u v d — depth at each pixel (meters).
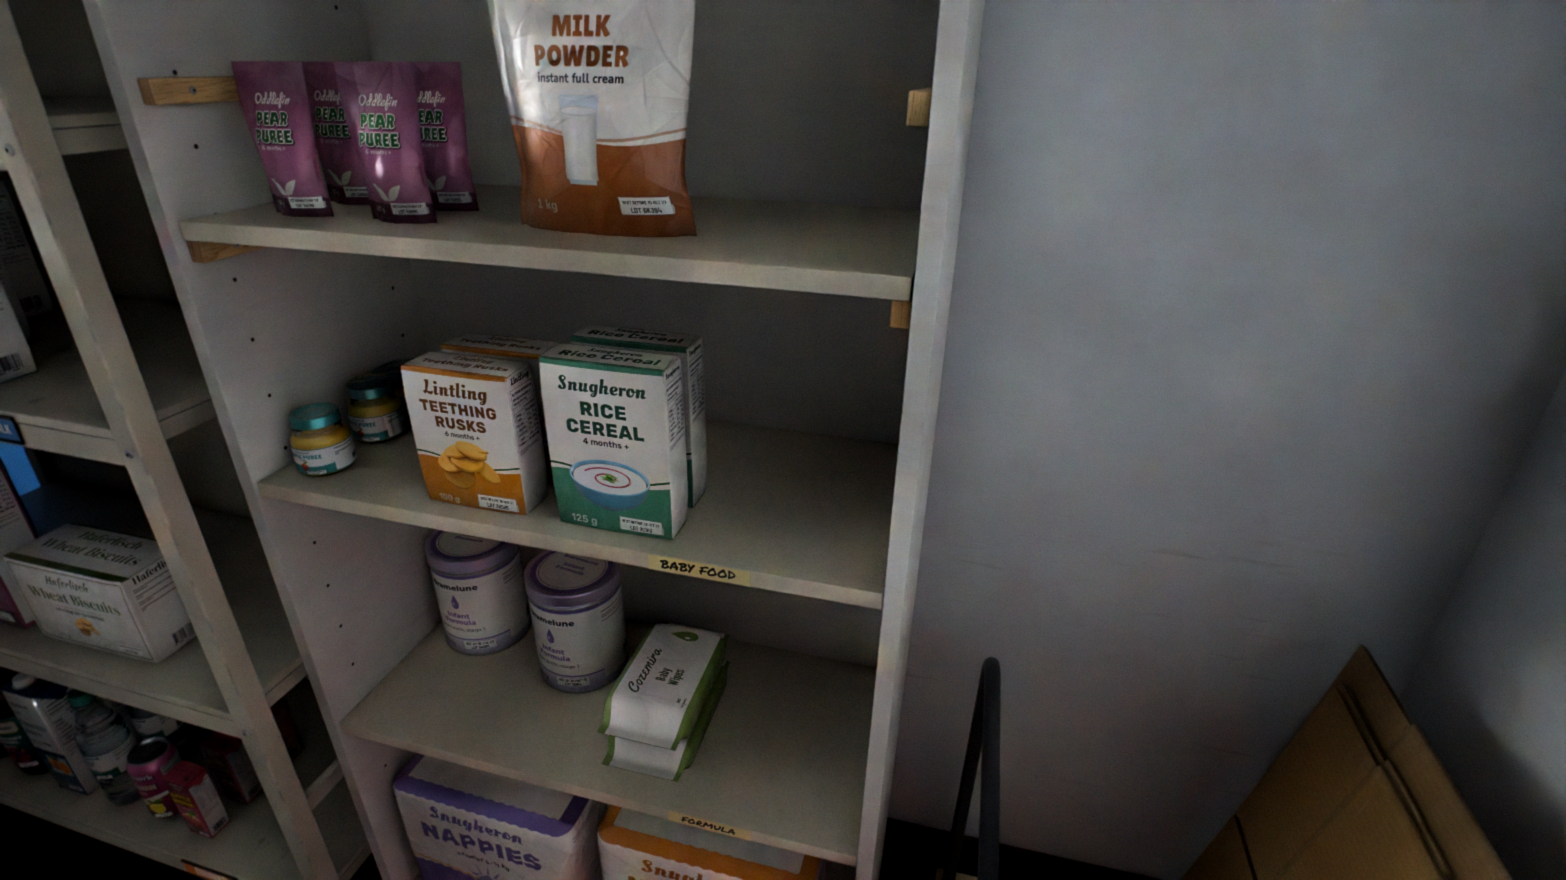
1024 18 0.731
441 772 1.061
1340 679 0.876
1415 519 0.837
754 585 0.688
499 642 1.085
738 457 0.879
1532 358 0.740
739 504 0.785
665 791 0.886
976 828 1.223
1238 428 0.846
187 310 0.718
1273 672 0.965
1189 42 0.704
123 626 0.959
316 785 1.033
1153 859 1.155
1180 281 0.796
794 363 0.910
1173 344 0.825
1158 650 0.994
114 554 0.973
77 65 0.997
